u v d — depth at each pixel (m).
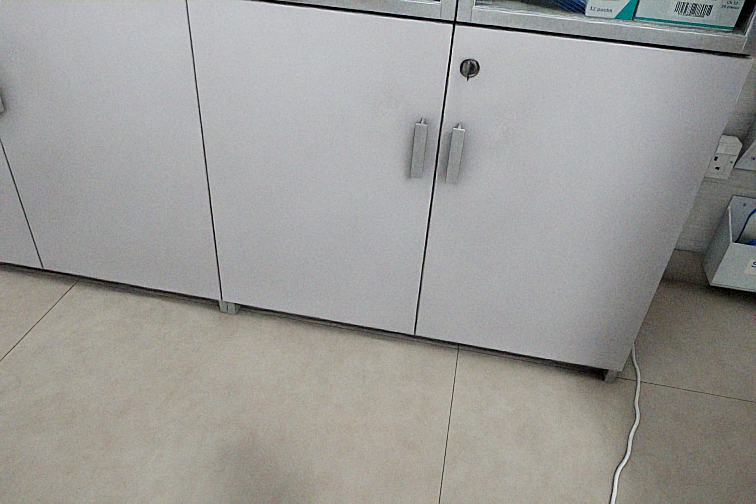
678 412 1.228
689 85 0.893
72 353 1.255
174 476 1.044
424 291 1.207
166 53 1.021
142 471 1.048
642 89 0.909
